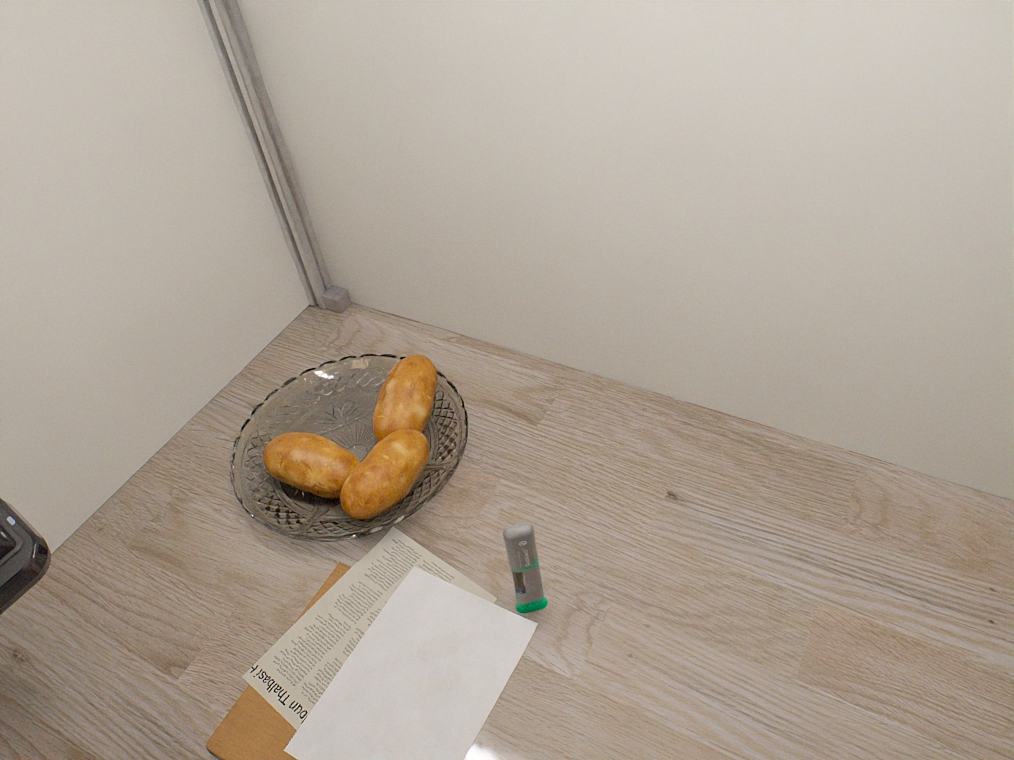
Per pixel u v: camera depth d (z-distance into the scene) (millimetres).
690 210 752
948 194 622
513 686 719
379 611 784
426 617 772
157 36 821
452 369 1023
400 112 852
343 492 815
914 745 646
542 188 825
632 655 727
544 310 952
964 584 738
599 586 780
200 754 709
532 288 936
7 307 764
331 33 825
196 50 867
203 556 861
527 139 791
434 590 794
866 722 663
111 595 840
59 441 856
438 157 869
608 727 684
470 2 718
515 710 704
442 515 862
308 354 1078
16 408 801
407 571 816
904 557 764
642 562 793
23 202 748
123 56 795
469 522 851
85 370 859
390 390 913
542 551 815
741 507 825
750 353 835
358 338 1089
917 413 780
